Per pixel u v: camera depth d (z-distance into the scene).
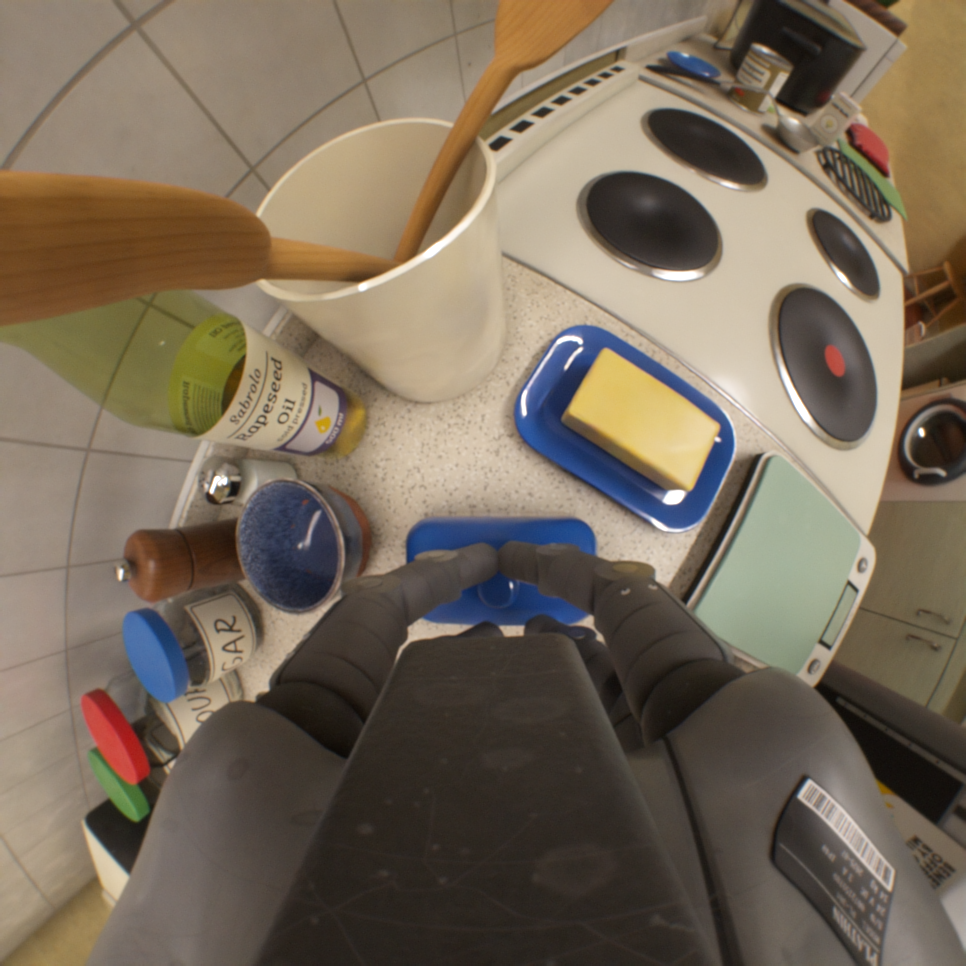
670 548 0.231
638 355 0.227
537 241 0.260
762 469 0.209
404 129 0.107
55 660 0.088
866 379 0.230
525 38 0.054
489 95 0.076
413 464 0.244
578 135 0.270
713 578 0.201
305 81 0.088
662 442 0.195
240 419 0.122
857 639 0.699
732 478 0.232
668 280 0.252
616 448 0.206
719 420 0.223
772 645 0.193
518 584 0.173
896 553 0.698
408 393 0.220
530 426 0.229
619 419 0.197
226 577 0.185
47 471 0.079
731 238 0.254
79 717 0.104
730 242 0.254
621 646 0.066
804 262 0.249
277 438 0.156
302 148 0.126
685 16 0.220
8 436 0.051
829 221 0.243
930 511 0.596
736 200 0.257
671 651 0.052
